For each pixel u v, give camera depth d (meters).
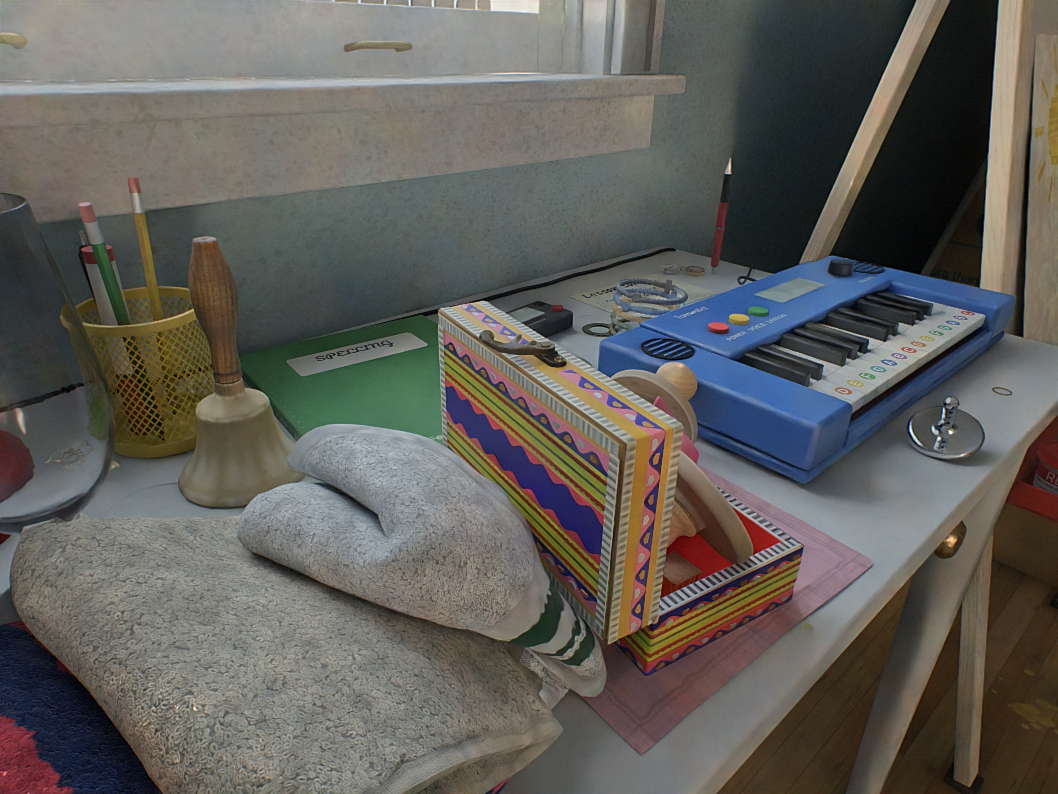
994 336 0.688
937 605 0.802
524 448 0.322
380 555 0.256
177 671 0.208
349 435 0.313
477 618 0.272
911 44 0.791
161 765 0.195
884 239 1.108
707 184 1.104
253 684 0.212
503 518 0.301
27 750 0.206
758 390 0.489
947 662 1.238
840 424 0.468
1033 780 1.044
